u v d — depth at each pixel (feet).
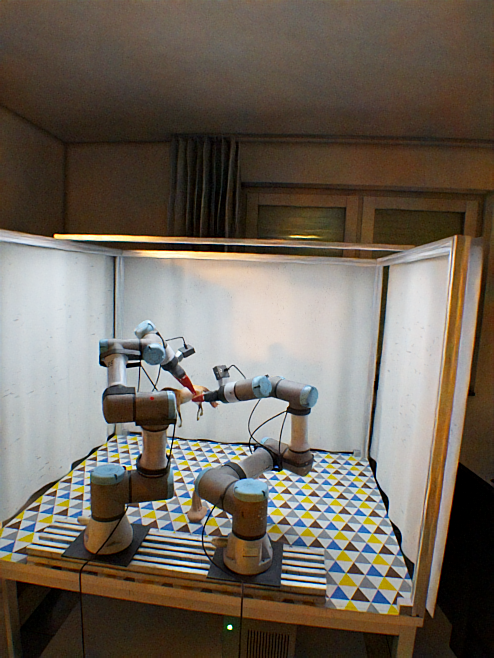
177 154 8.478
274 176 8.793
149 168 9.069
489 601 3.977
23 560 3.588
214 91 6.379
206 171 8.277
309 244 4.323
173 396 3.511
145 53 5.295
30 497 4.954
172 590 3.390
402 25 4.434
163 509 4.563
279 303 6.198
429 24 4.375
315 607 3.247
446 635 6.089
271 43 4.962
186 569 3.426
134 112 7.328
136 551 3.613
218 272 6.240
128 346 3.888
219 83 6.099
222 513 4.542
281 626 4.309
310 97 6.441
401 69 5.400
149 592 3.421
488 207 8.595
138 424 3.420
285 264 6.113
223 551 3.656
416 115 6.880
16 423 4.301
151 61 5.501
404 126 7.407
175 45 5.085
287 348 6.243
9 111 7.305
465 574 4.353
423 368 3.865
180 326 6.417
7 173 7.406
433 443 2.993
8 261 4.024
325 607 3.239
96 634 5.023
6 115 7.238
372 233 9.117
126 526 3.674
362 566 3.743
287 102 6.673
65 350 5.107
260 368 6.388
